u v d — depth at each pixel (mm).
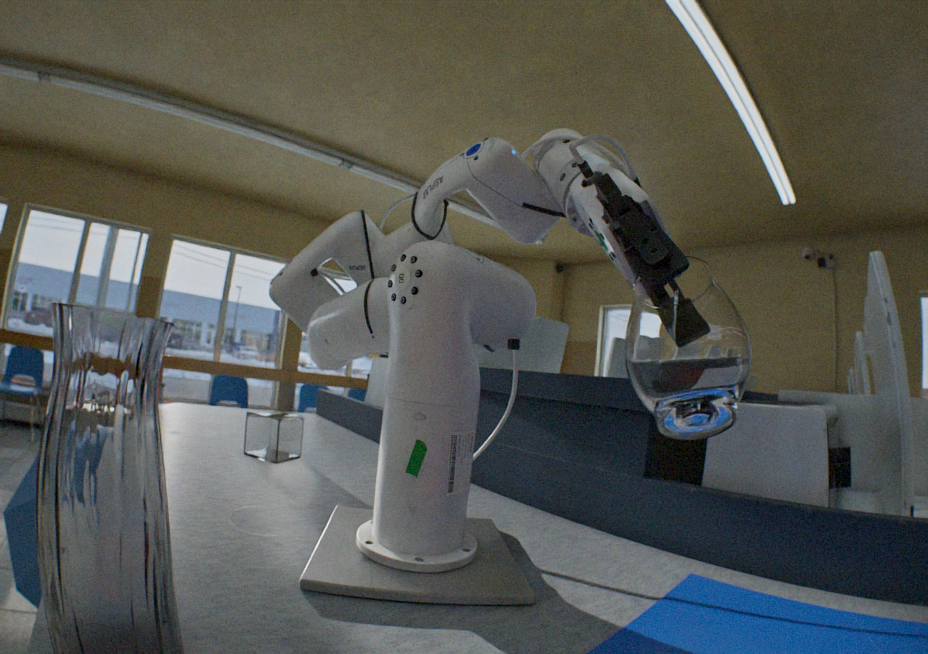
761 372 3468
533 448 632
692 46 1544
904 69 1094
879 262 362
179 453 599
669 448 539
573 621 289
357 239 592
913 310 2364
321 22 1696
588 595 334
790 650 203
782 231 3276
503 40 1766
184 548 312
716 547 391
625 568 392
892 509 373
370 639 245
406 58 1964
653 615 288
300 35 1784
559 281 5547
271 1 1531
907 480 299
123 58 1784
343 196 4004
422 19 1670
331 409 1244
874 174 1977
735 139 2165
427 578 333
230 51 1870
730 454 435
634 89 1960
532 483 620
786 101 1688
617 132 2401
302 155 3159
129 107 2318
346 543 383
